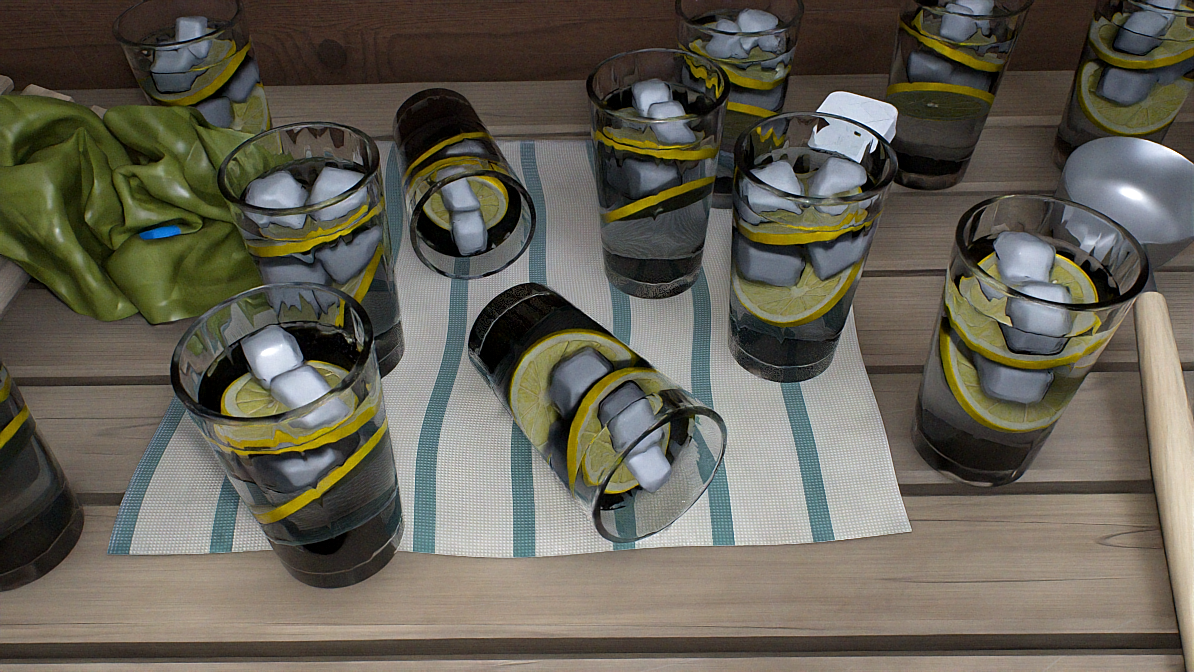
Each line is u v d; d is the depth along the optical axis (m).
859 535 0.508
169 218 0.631
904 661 0.458
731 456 0.549
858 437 0.556
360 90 0.858
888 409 0.573
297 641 0.479
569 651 0.487
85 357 0.620
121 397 0.595
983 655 0.461
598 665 0.460
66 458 0.560
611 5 0.840
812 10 0.845
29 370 0.616
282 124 0.819
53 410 0.588
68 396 0.596
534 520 0.520
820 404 0.575
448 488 0.536
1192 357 0.603
